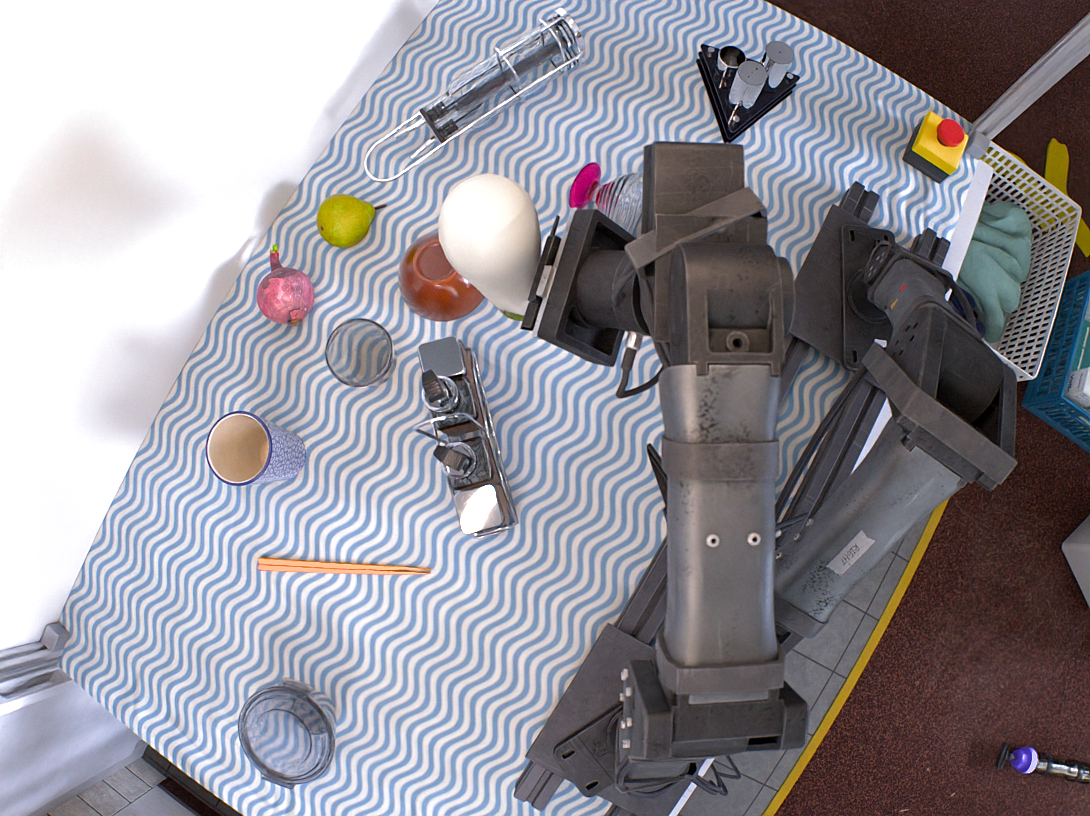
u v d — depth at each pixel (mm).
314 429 820
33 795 1013
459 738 768
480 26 896
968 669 1498
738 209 379
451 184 861
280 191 833
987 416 434
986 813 1440
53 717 981
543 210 855
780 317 328
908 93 878
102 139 512
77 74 446
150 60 511
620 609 788
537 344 831
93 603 791
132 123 536
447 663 781
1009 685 1488
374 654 783
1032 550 1536
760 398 327
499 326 835
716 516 325
